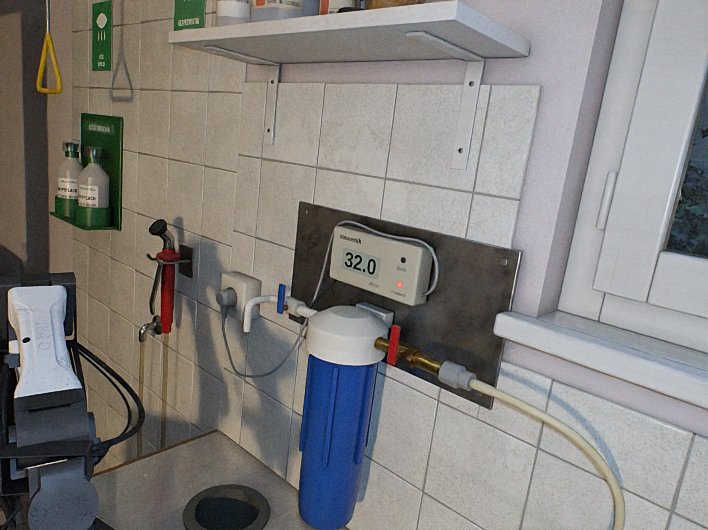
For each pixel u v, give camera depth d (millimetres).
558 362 645
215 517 971
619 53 627
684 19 565
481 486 725
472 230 699
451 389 737
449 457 757
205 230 1135
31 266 1967
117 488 946
